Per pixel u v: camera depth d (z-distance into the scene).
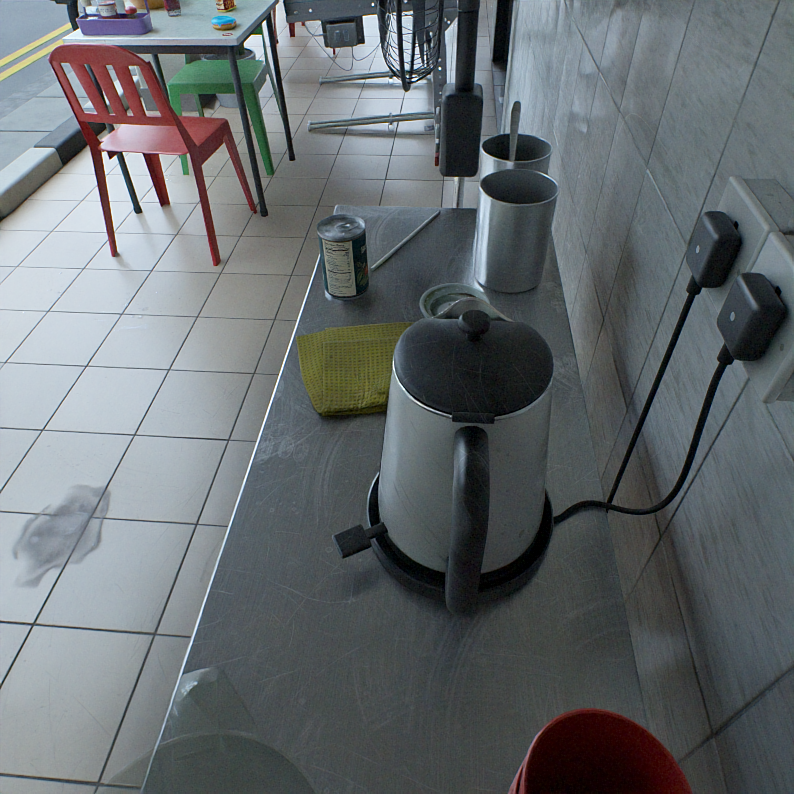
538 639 0.501
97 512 1.619
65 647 1.357
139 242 2.642
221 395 1.935
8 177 2.921
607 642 0.498
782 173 0.457
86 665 1.327
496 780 0.429
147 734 1.224
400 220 1.018
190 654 0.499
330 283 0.840
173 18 2.479
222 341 2.133
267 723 0.460
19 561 1.517
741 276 0.404
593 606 0.521
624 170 0.878
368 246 0.959
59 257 2.567
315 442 0.663
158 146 2.309
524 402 0.399
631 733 0.284
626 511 0.583
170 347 2.115
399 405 0.434
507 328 0.448
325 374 0.724
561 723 0.286
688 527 0.598
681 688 0.597
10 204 2.868
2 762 1.194
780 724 0.427
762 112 0.492
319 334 0.791
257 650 0.500
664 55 0.730
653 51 0.772
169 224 2.754
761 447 0.470
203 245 2.612
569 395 0.708
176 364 2.049
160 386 1.975
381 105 3.803
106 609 1.420
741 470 0.499
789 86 0.454
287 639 0.506
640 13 0.835
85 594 1.449
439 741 0.448
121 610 1.417
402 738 0.450
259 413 1.873
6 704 1.272
